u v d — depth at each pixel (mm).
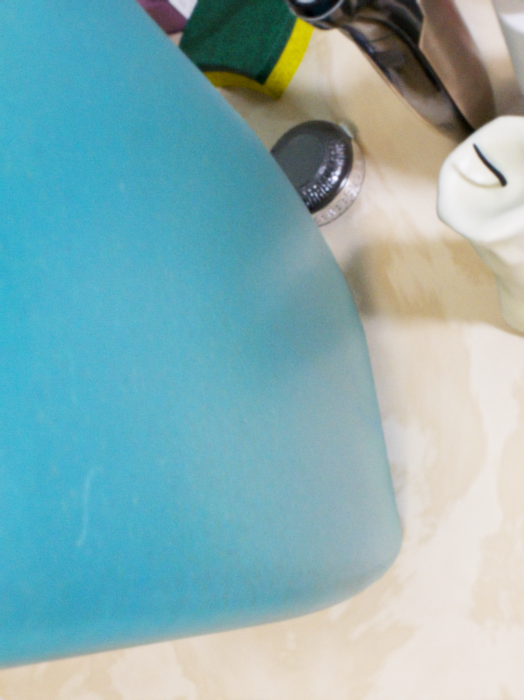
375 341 400
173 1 526
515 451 345
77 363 155
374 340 400
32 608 128
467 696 330
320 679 371
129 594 150
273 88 475
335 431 280
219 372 207
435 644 344
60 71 179
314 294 301
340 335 324
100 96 192
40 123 167
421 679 343
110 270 174
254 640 397
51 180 165
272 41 460
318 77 469
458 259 385
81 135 179
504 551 337
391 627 357
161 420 176
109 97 196
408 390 382
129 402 167
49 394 146
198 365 198
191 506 177
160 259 195
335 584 237
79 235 168
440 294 385
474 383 364
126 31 215
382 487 333
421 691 342
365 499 293
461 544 348
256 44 467
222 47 485
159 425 175
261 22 470
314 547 229
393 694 349
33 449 138
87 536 144
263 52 462
